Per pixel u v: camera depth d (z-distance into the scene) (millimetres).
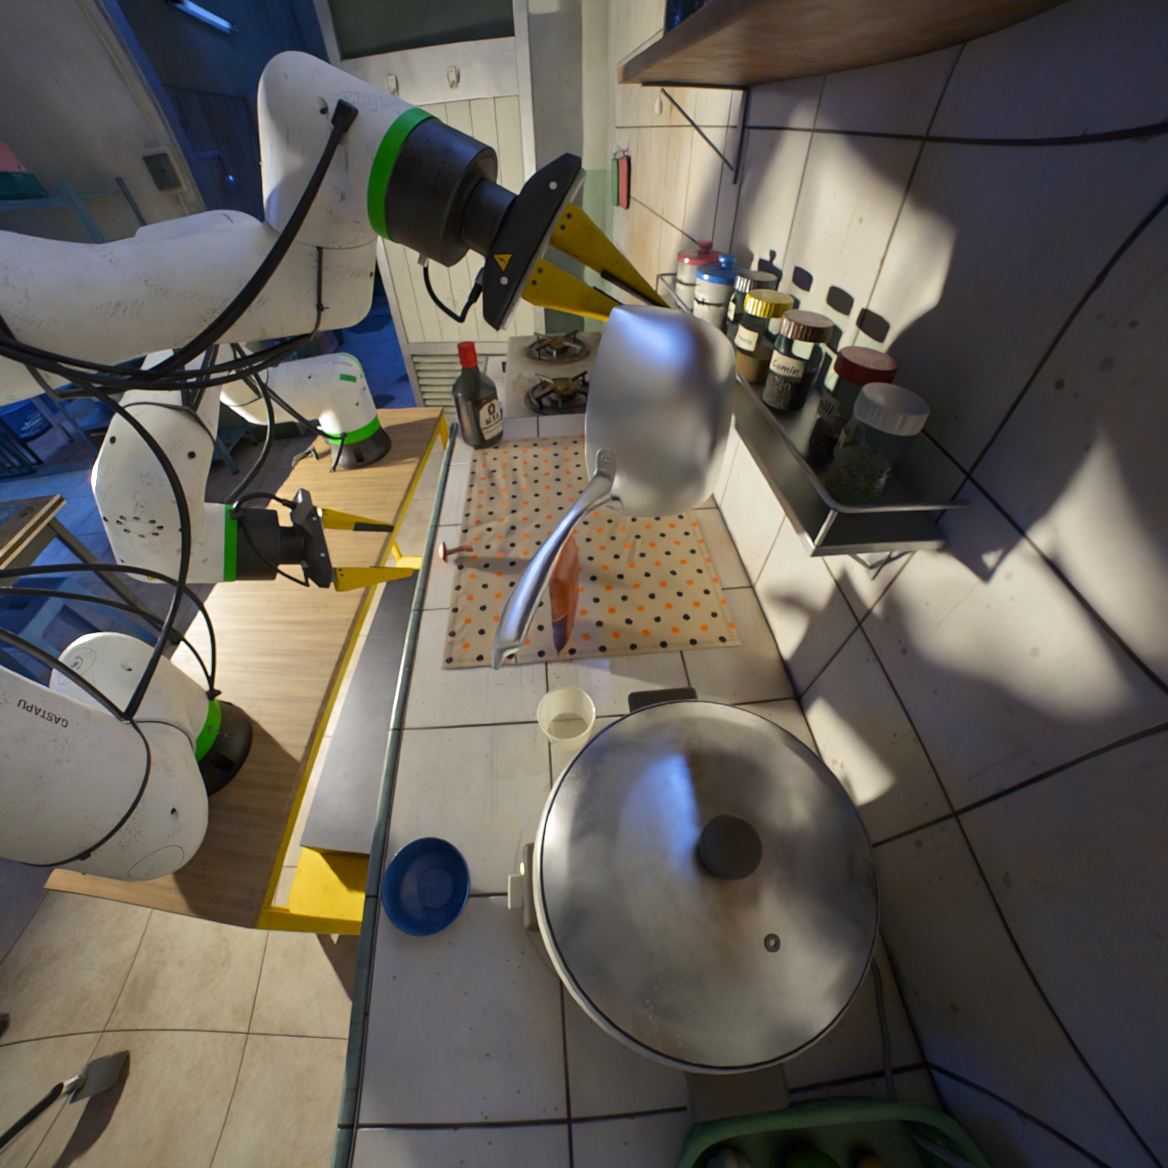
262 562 541
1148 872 193
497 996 390
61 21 1275
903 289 344
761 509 678
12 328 241
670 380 300
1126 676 203
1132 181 183
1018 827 267
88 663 417
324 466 1078
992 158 242
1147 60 180
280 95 259
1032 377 245
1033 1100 252
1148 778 193
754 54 307
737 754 333
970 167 258
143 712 405
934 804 350
